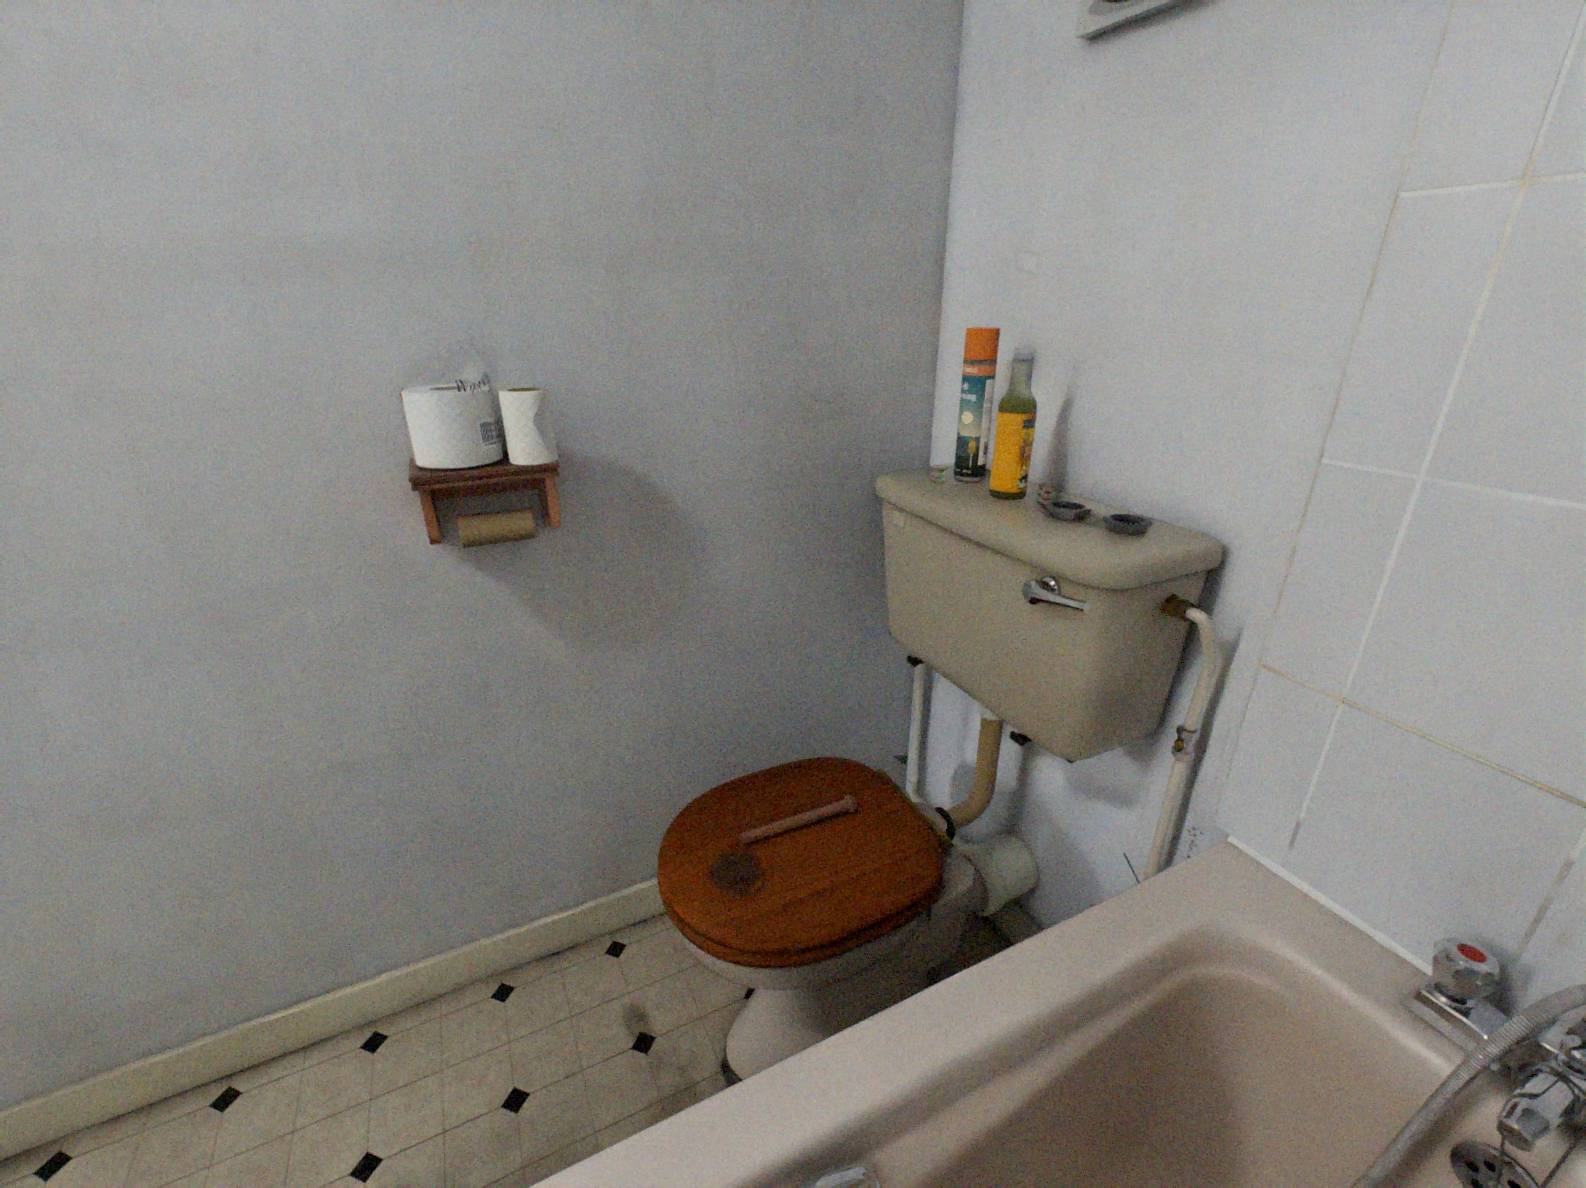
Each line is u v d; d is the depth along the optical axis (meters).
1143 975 0.784
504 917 1.341
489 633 1.138
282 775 1.072
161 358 0.845
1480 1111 0.648
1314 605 0.801
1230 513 0.879
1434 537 0.690
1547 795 0.648
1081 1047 0.740
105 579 0.894
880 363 1.286
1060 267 1.046
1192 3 0.814
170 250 0.816
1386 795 0.768
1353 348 0.724
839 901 0.958
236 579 0.957
